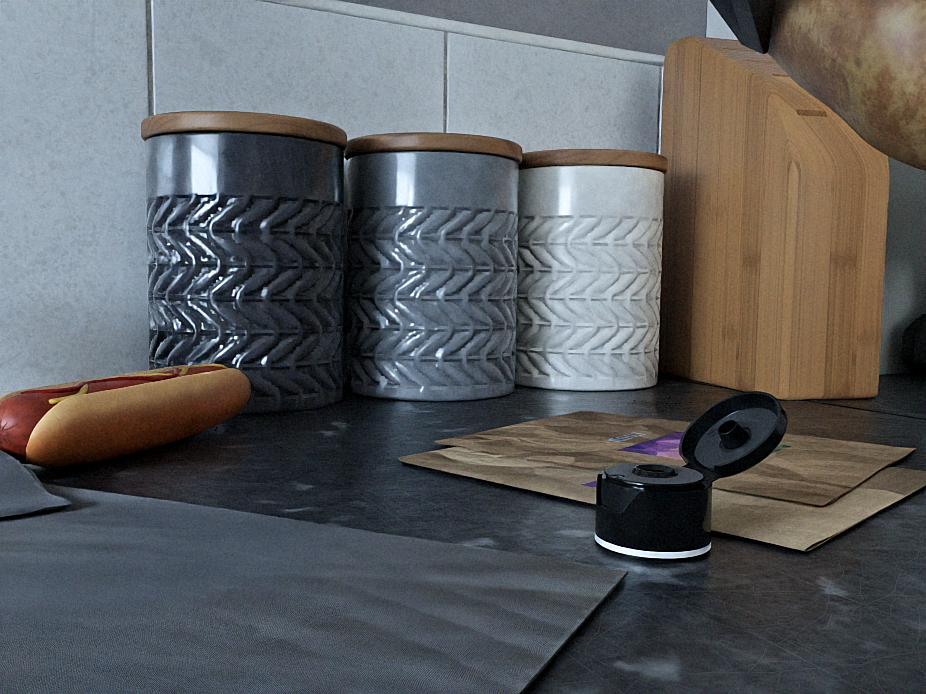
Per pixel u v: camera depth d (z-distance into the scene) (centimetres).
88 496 30.9
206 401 41.3
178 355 49.8
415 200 54.6
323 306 52.0
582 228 60.8
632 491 25.3
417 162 54.4
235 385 44.0
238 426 46.1
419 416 50.0
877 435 46.3
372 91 64.5
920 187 75.9
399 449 40.7
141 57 56.8
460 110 68.0
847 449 41.3
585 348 61.5
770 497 32.2
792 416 52.1
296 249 50.2
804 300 57.9
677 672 18.3
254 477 34.8
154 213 50.7
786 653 19.3
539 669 17.8
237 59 59.7
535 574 23.4
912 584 23.9
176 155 48.9
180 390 39.7
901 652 19.5
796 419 51.0
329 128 51.2
